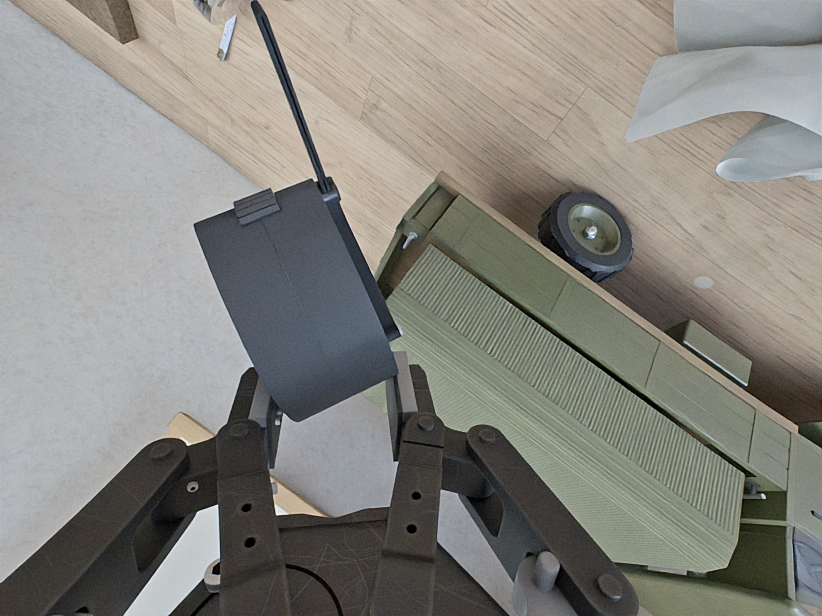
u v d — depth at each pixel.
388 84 0.337
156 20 0.418
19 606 0.100
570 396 0.239
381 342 0.146
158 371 0.415
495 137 0.321
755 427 0.260
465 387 0.237
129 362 0.411
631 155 0.283
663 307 0.350
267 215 0.143
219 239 0.141
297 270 0.139
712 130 0.254
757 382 0.357
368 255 0.502
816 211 0.260
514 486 0.131
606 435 0.236
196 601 0.101
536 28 0.262
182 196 0.489
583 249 0.284
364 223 0.466
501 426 0.244
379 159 0.393
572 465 0.236
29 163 0.457
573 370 0.246
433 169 0.370
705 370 0.267
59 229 0.440
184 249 0.467
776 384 0.350
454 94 0.315
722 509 0.240
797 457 0.274
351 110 0.371
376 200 0.432
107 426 0.388
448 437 0.151
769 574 0.246
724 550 0.234
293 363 0.140
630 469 0.234
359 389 0.160
